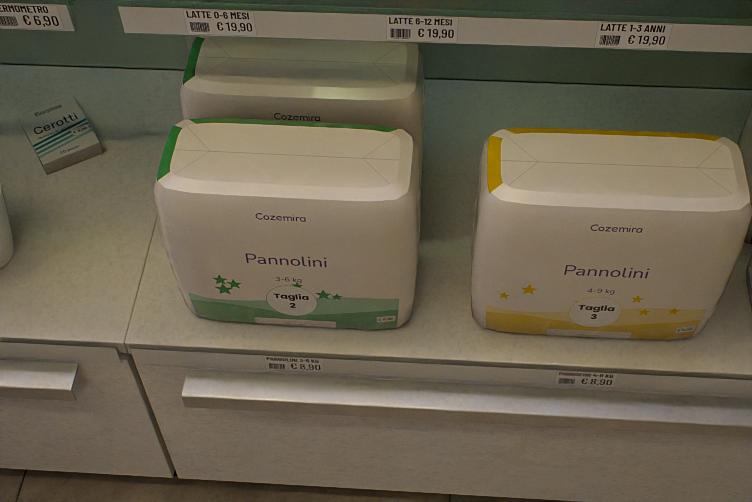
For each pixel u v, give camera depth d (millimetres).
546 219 919
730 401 1077
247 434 1223
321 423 1188
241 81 1012
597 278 975
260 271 999
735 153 943
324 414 1102
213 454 1271
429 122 1276
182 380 1134
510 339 1075
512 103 1294
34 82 1335
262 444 1240
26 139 1270
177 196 934
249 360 1080
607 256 950
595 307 1014
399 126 1020
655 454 1190
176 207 942
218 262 994
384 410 1086
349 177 930
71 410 1207
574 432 1163
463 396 1087
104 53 1332
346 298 1024
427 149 1247
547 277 980
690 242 928
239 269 999
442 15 883
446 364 1069
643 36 879
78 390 1168
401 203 924
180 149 956
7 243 1130
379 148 952
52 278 1136
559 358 1060
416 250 990
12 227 1183
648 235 925
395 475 1280
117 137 1270
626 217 912
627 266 959
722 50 885
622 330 1045
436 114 1284
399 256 971
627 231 923
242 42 1048
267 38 1051
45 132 1249
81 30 1304
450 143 1253
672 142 950
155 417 1233
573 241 938
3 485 1440
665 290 983
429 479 1282
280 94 1005
